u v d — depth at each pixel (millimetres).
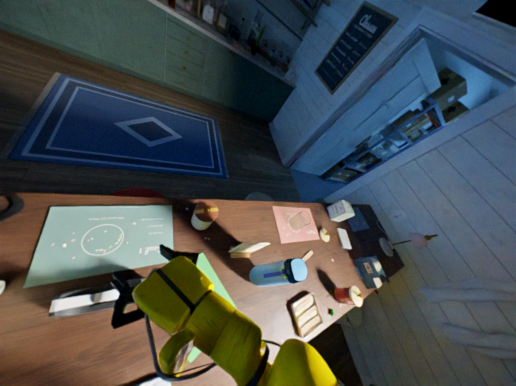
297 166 2770
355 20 1704
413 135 2561
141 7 1455
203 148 1966
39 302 305
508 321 857
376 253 1127
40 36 1477
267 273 448
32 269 320
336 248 911
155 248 459
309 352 196
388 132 2960
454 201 1062
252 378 185
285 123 2738
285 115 2746
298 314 584
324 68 2052
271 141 2939
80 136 1292
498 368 871
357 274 893
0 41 1318
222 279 515
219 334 205
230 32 1997
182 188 1558
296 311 581
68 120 1302
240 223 661
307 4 2034
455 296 979
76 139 1265
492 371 887
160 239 477
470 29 1006
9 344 266
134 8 1445
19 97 1193
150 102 1888
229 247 584
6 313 279
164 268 271
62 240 365
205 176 1772
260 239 672
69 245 367
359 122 2091
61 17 1384
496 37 918
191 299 238
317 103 2149
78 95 1456
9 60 1283
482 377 916
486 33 950
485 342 869
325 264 798
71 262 355
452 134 1072
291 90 2594
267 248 667
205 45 1825
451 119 2359
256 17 2035
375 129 2283
